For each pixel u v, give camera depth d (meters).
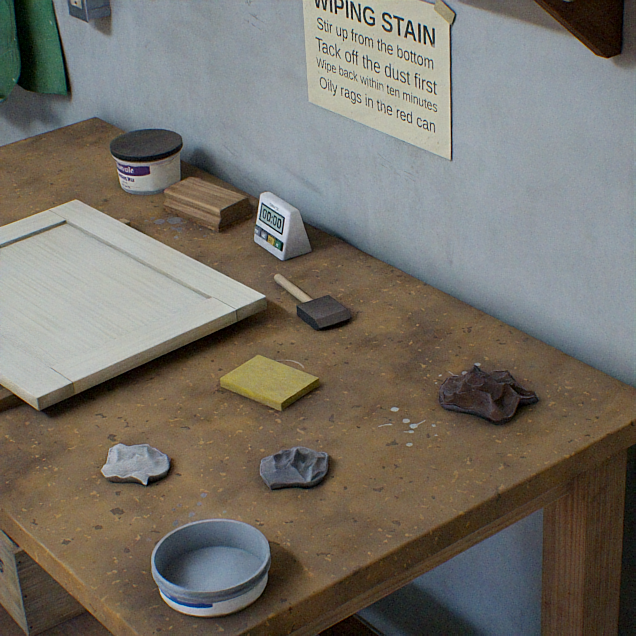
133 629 1.510
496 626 2.287
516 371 1.897
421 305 2.057
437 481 1.702
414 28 1.964
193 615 1.519
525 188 1.904
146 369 1.947
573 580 1.902
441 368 1.912
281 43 2.216
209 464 1.753
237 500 1.689
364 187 2.174
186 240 2.268
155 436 1.810
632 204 1.767
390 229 2.159
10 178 2.503
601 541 1.882
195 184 2.355
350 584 1.574
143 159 2.377
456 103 1.953
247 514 1.666
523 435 1.773
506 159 1.913
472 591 2.306
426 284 2.109
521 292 1.978
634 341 1.842
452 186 2.016
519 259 1.959
